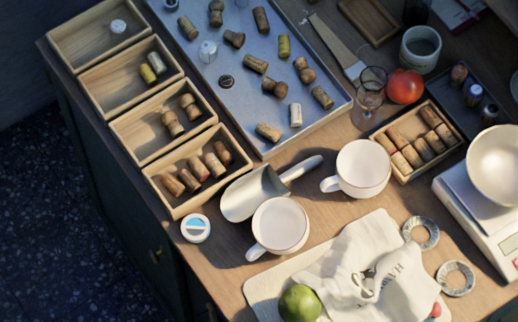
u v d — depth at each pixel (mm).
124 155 2185
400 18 2303
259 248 2057
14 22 2832
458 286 2082
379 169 2157
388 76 2200
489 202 2079
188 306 2582
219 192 2145
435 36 2227
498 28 2294
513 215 2069
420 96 2197
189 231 2105
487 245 2060
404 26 2296
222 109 2223
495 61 2265
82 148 2602
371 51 2274
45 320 2988
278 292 2073
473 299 2073
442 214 2137
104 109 2218
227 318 2059
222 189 2142
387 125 2181
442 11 2302
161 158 2136
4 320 2989
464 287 2076
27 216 3103
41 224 3094
